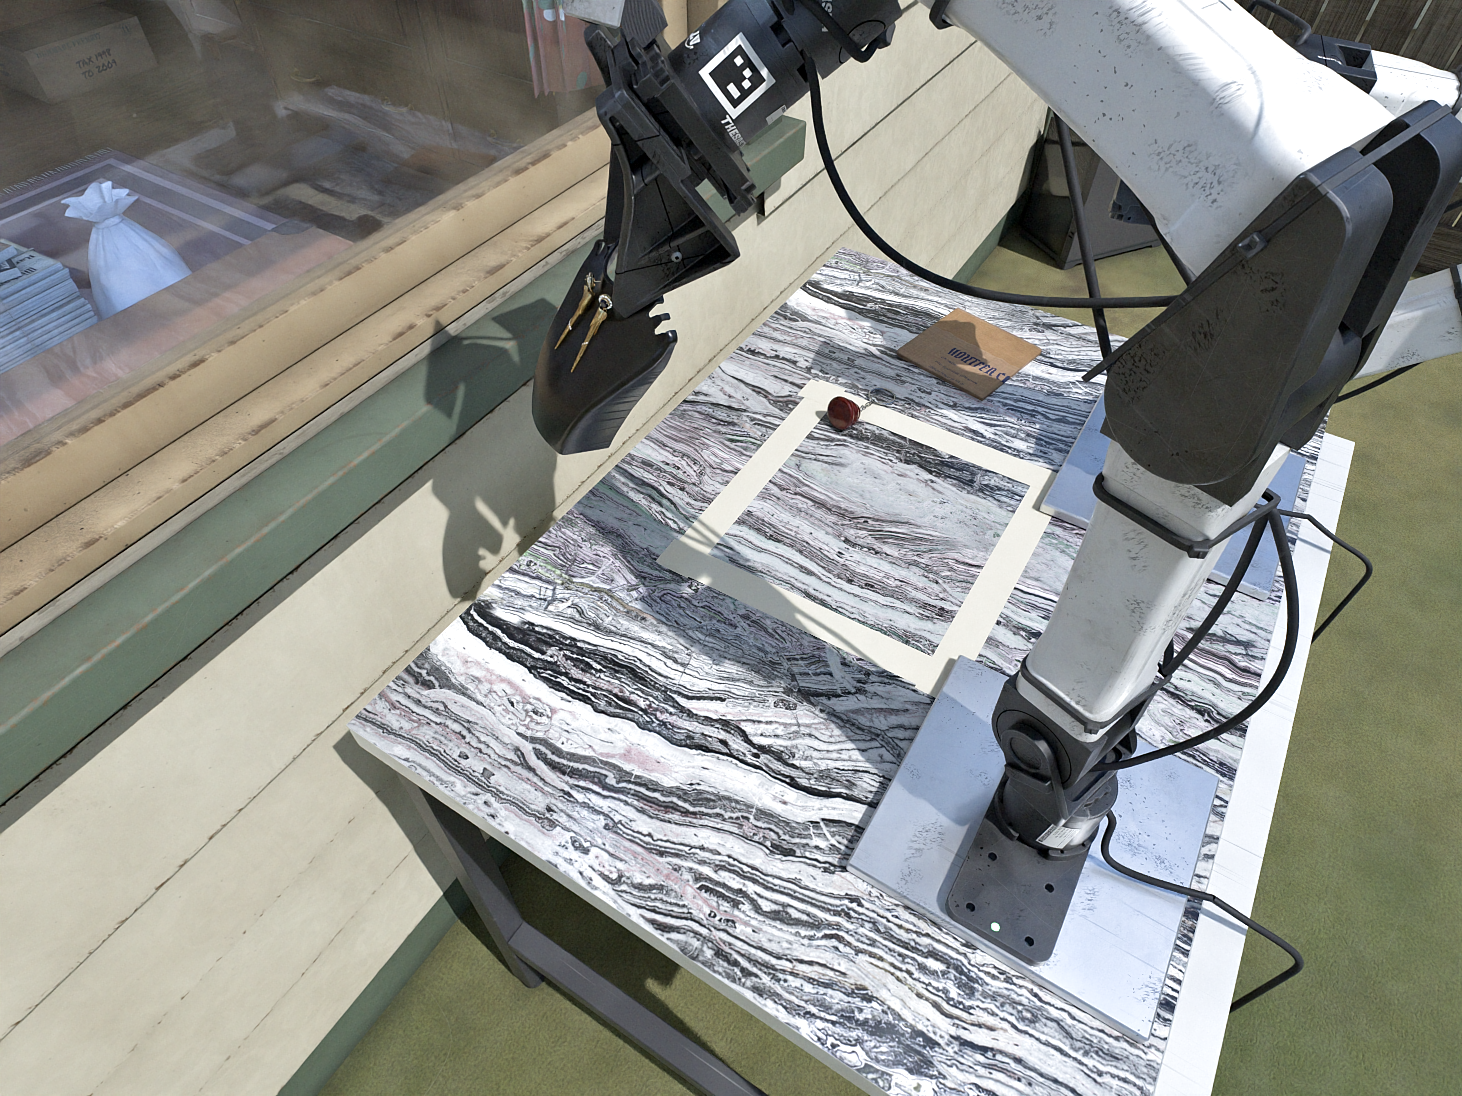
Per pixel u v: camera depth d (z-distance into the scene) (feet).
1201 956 1.905
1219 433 1.080
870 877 1.963
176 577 1.976
